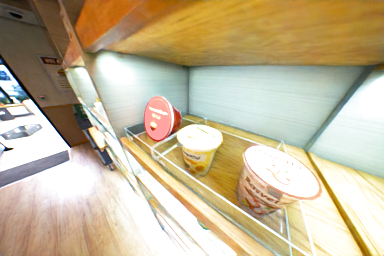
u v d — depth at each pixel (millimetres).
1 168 1415
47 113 1598
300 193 93
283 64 277
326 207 169
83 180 1360
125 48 216
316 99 274
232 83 402
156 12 77
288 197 96
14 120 2994
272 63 279
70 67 517
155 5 69
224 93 440
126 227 950
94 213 1029
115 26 100
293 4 73
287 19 91
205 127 224
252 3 76
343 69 225
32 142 2043
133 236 895
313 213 160
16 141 2038
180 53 248
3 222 889
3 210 971
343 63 205
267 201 118
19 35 1200
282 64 278
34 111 3303
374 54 142
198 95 528
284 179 108
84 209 1053
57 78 1569
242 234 128
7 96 3041
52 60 1471
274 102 341
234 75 386
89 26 135
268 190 97
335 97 250
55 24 435
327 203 175
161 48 212
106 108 269
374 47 121
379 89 192
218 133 201
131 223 982
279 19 92
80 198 1149
